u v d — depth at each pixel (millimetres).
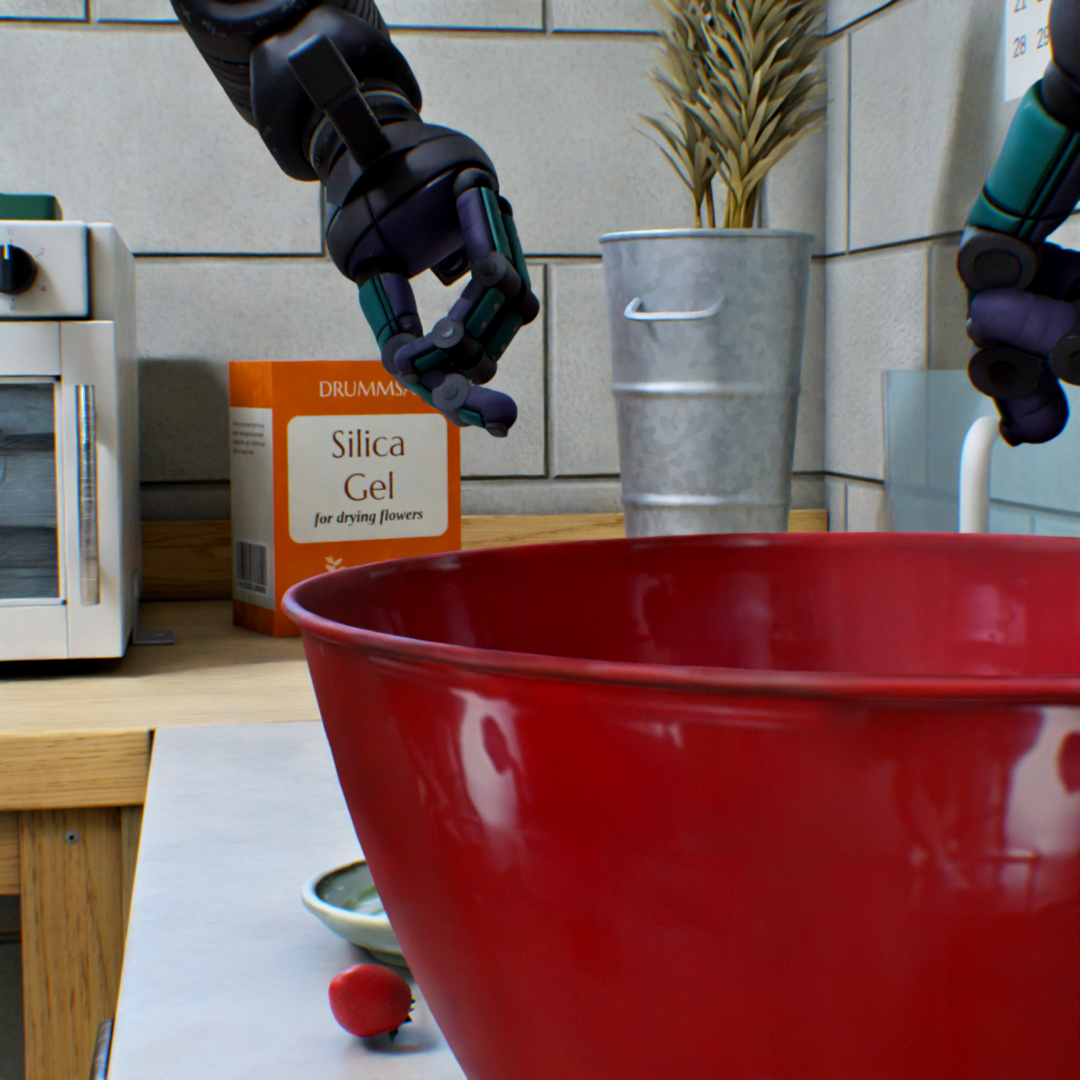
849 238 1726
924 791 335
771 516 1408
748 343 1373
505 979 393
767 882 347
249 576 1510
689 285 1365
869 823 338
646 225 1763
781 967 353
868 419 1686
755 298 1370
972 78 1445
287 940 692
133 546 1480
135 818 1116
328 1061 571
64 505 1269
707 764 344
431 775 386
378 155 587
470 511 1759
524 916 379
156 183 1692
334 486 1484
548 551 582
